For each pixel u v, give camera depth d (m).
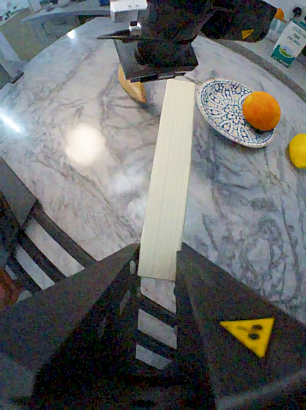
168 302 0.266
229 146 0.303
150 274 0.077
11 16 0.647
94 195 0.291
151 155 0.300
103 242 0.280
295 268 0.270
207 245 0.279
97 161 0.299
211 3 0.053
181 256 0.068
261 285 0.267
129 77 0.164
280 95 0.331
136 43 0.136
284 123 0.316
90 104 0.318
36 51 1.457
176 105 0.089
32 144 0.307
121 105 0.316
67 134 0.308
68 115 0.315
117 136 0.305
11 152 0.307
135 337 0.065
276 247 0.277
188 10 0.061
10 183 0.268
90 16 0.581
